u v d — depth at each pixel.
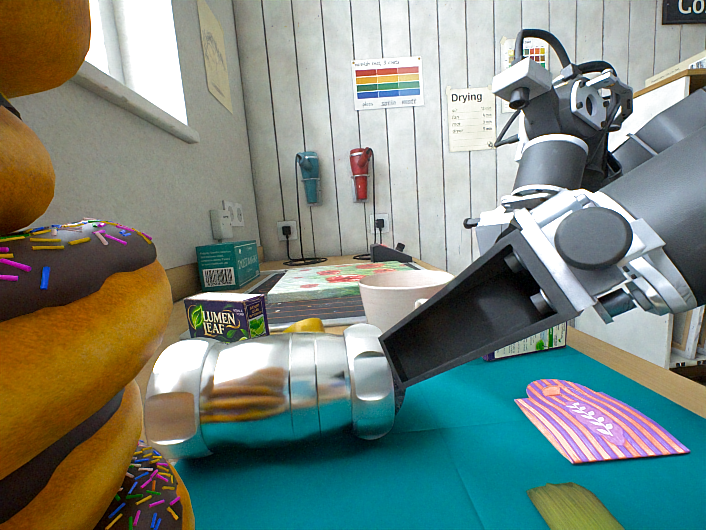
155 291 0.063
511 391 0.227
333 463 0.171
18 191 0.058
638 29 1.315
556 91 0.291
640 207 0.105
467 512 0.136
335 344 0.182
